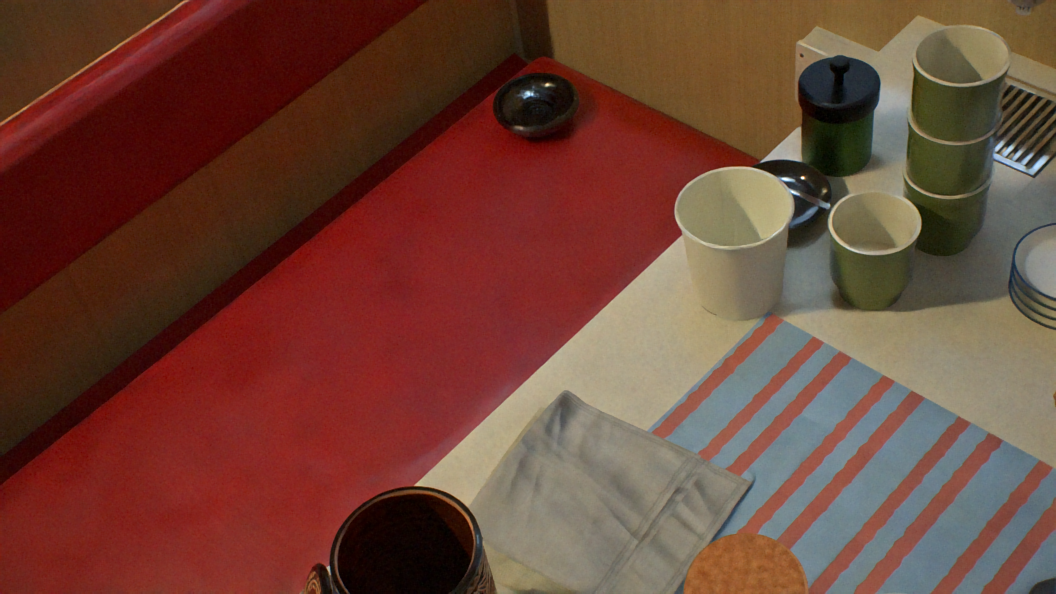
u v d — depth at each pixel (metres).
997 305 1.276
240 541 1.548
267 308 1.757
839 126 1.351
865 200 1.275
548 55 2.052
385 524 1.071
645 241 1.758
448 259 1.776
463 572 1.121
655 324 1.307
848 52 1.614
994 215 1.344
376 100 1.910
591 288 1.720
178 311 1.816
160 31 1.557
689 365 1.273
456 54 1.988
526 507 1.187
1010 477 1.162
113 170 1.569
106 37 1.557
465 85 2.031
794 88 1.740
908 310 1.284
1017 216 1.340
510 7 2.026
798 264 1.333
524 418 1.256
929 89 1.185
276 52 1.665
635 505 1.174
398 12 1.784
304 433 1.632
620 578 1.135
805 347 1.270
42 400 1.718
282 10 1.643
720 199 1.303
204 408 1.671
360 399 1.650
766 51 1.734
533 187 1.842
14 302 1.556
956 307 1.280
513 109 1.912
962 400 1.216
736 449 1.209
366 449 1.604
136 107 1.553
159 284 1.772
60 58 1.527
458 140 1.913
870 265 1.236
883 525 1.147
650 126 1.888
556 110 1.904
